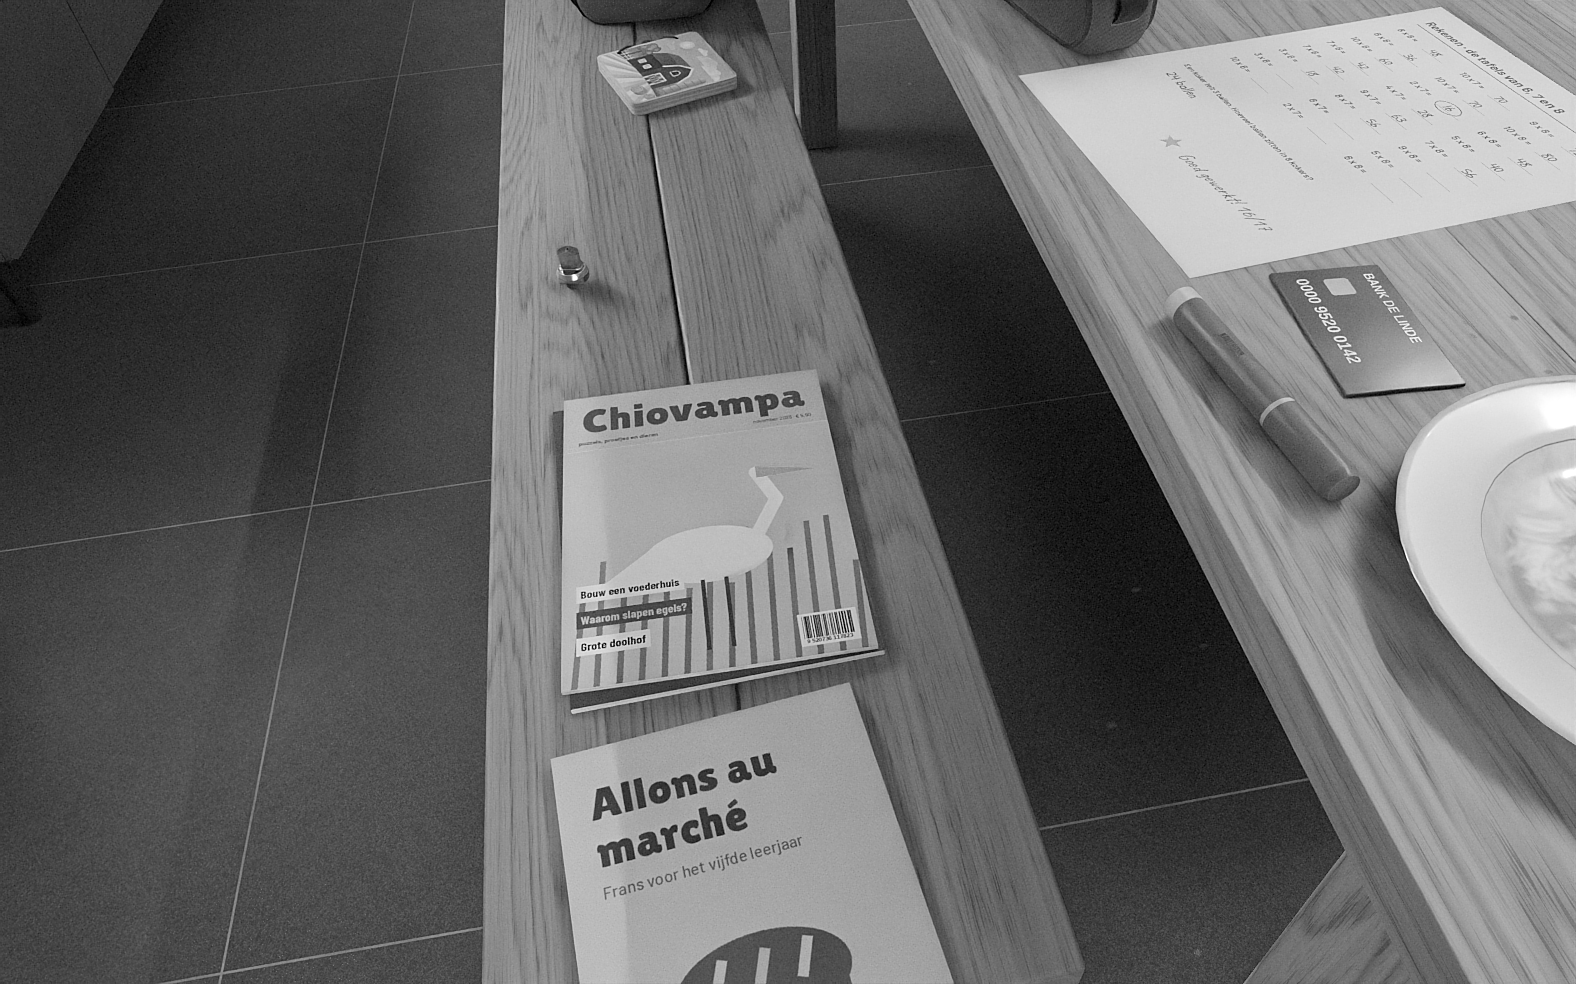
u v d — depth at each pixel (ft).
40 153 5.609
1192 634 4.184
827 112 6.455
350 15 8.119
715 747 2.242
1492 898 1.044
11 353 5.541
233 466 4.942
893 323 5.483
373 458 4.949
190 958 3.459
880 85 7.131
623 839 2.113
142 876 3.647
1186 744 3.872
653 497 2.707
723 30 4.494
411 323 5.600
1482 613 1.203
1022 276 5.713
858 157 6.541
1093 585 4.355
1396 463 1.429
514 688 2.385
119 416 5.193
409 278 5.861
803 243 3.462
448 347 5.461
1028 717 3.964
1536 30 2.237
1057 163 1.937
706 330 3.186
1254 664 1.331
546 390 3.032
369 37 7.856
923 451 4.878
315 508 4.753
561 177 3.769
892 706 2.329
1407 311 1.627
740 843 2.102
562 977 1.969
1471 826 1.093
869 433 2.882
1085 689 4.036
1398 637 1.247
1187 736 3.893
